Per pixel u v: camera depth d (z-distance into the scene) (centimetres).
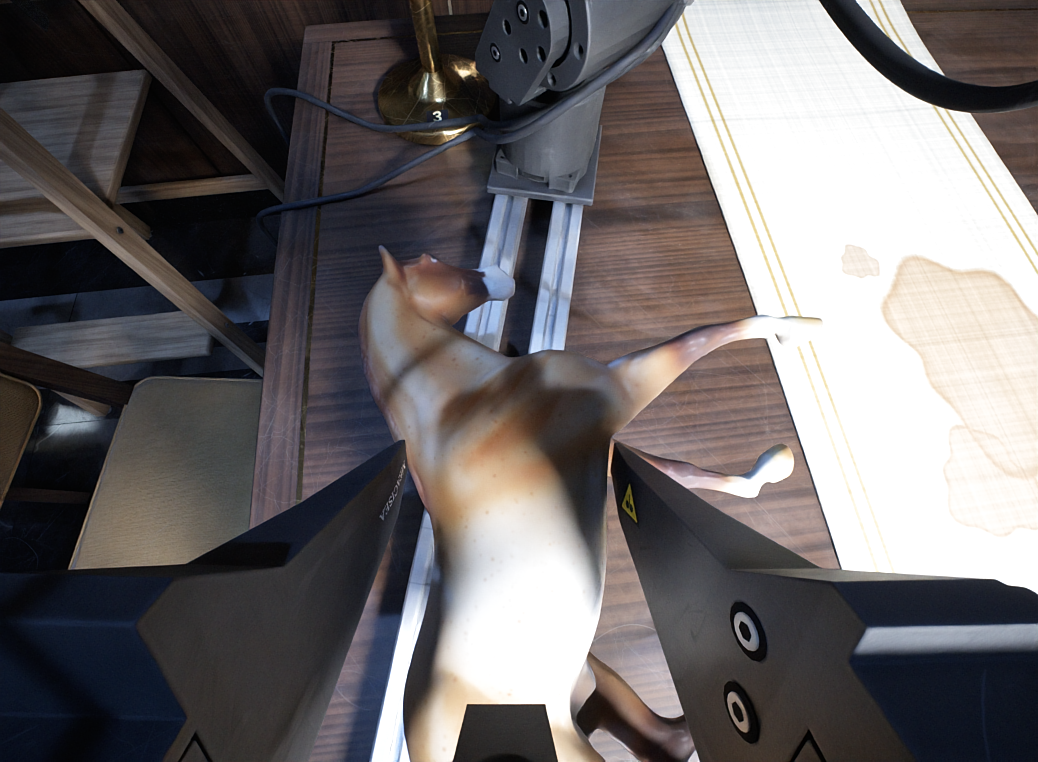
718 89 34.4
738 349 26.6
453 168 31.4
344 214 30.0
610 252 29.0
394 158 31.8
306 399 25.3
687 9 37.4
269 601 6.5
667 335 26.9
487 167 31.5
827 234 29.6
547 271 26.1
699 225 29.8
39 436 99.7
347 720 20.0
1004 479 23.9
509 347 26.6
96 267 115.9
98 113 67.7
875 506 23.3
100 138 65.8
